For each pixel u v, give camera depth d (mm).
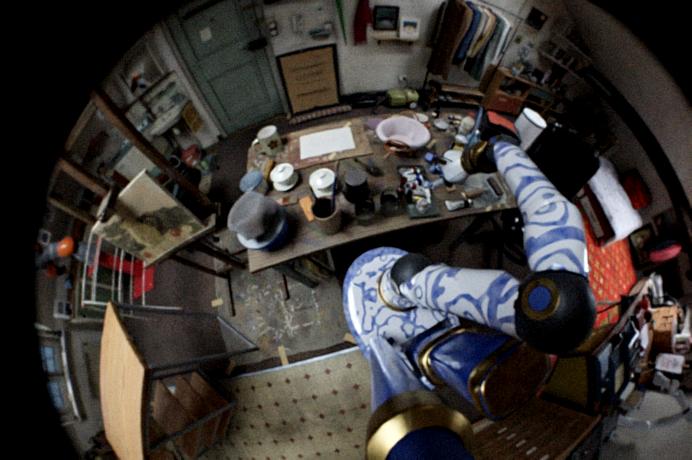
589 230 1885
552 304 140
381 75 1592
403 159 826
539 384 228
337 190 765
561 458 558
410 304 541
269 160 733
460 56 1107
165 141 996
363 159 806
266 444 1160
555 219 161
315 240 720
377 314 629
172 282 1282
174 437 492
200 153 1323
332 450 1219
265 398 1240
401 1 617
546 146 791
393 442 74
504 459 778
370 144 827
